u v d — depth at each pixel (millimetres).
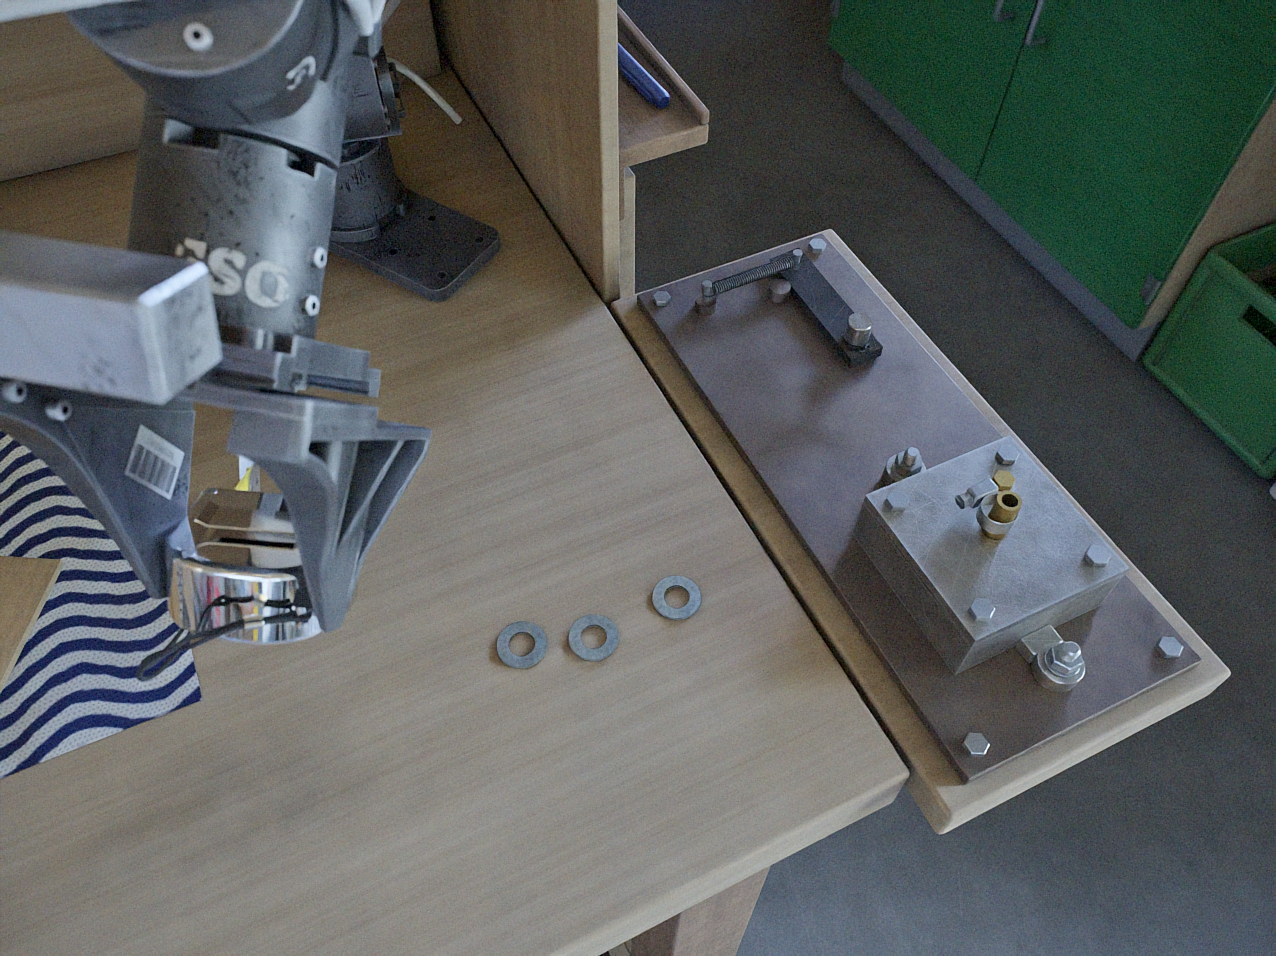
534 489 569
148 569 361
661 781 472
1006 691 491
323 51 271
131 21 228
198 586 356
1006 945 1268
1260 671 1490
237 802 465
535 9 588
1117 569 489
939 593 480
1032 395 1799
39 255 228
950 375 622
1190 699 510
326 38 270
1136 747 1420
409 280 654
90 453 324
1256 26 1371
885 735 487
